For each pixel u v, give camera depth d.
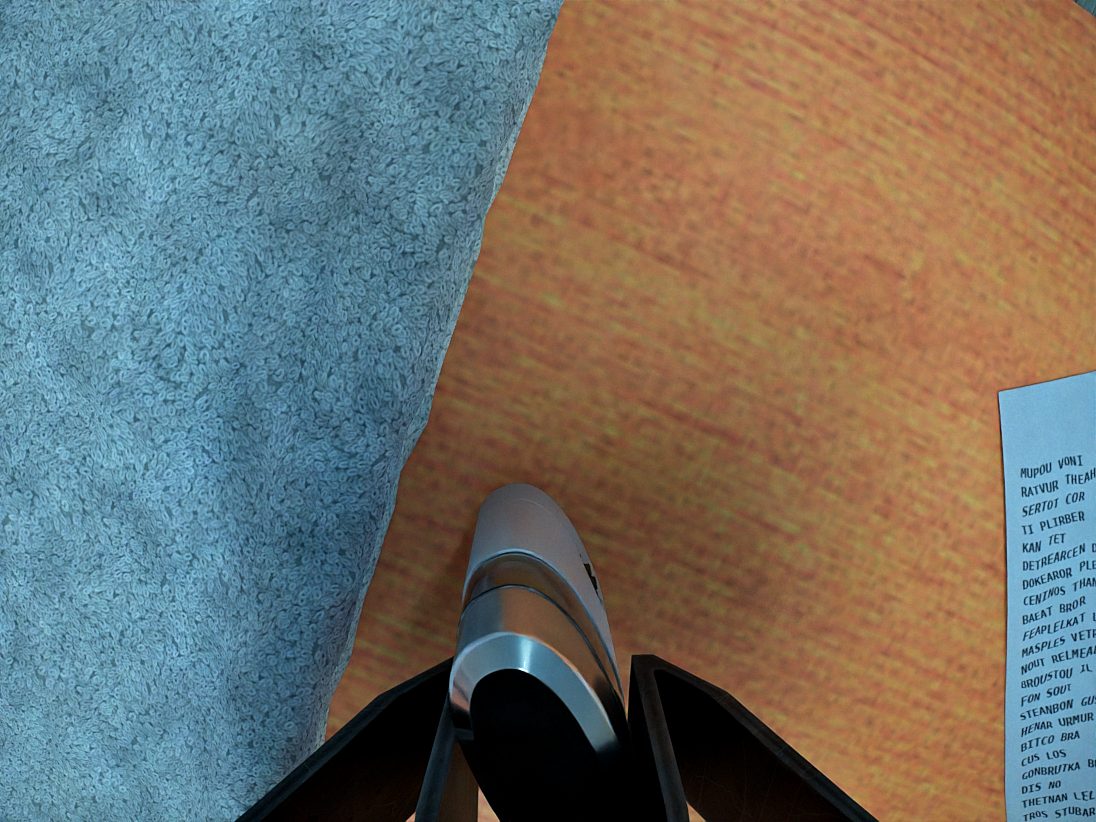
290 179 0.132
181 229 0.133
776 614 0.162
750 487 0.158
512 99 0.132
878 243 0.151
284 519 0.135
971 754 0.168
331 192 0.132
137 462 0.139
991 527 0.160
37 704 0.146
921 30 0.145
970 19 0.145
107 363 0.137
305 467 0.134
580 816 0.090
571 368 0.154
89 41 0.128
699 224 0.151
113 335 0.136
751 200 0.150
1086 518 0.159
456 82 0.127
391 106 0.129
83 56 0.128
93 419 0.138
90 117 0.130
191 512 0.140
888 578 0.161
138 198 0.133
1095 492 0.158
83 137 0.131
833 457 0.157
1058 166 0.149
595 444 0.156
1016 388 0.155
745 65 0.146
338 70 0.130
